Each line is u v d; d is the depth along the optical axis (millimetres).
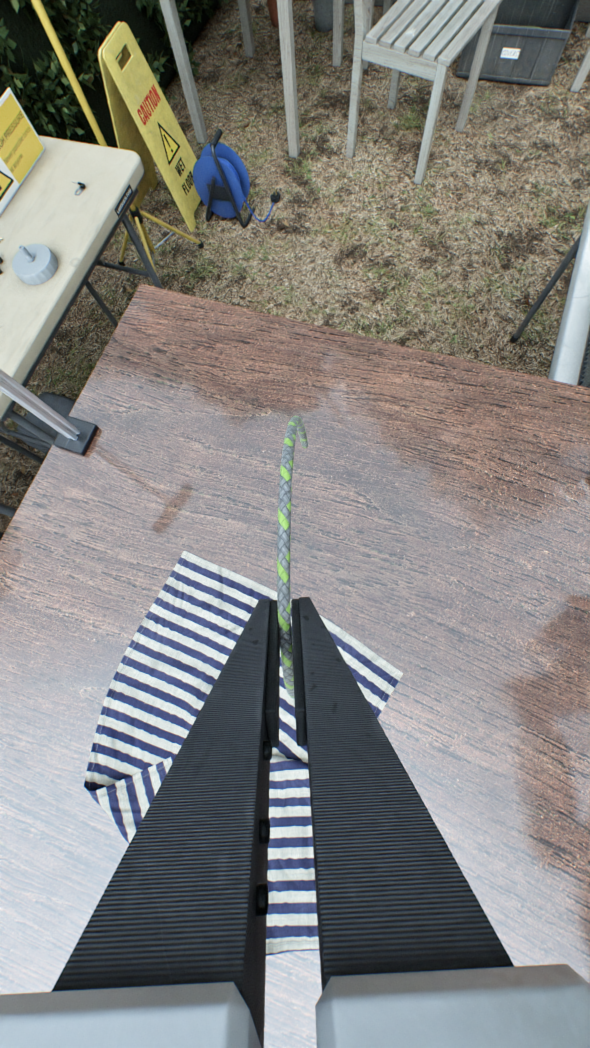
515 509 560
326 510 586
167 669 545
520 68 1957
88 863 492
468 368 627
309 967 445
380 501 582
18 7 1377
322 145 2032
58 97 1674
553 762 475
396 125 2015
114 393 677
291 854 474
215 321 698
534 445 583
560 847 453
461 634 523
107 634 567
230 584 568
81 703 545
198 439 638
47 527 621
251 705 61
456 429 601
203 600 566
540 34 1831
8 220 1023
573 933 432
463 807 472
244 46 2234
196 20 2254
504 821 464
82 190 1025
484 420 601
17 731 543
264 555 576
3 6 1402
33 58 1541
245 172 1756
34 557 609
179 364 680
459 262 1756
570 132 1897
